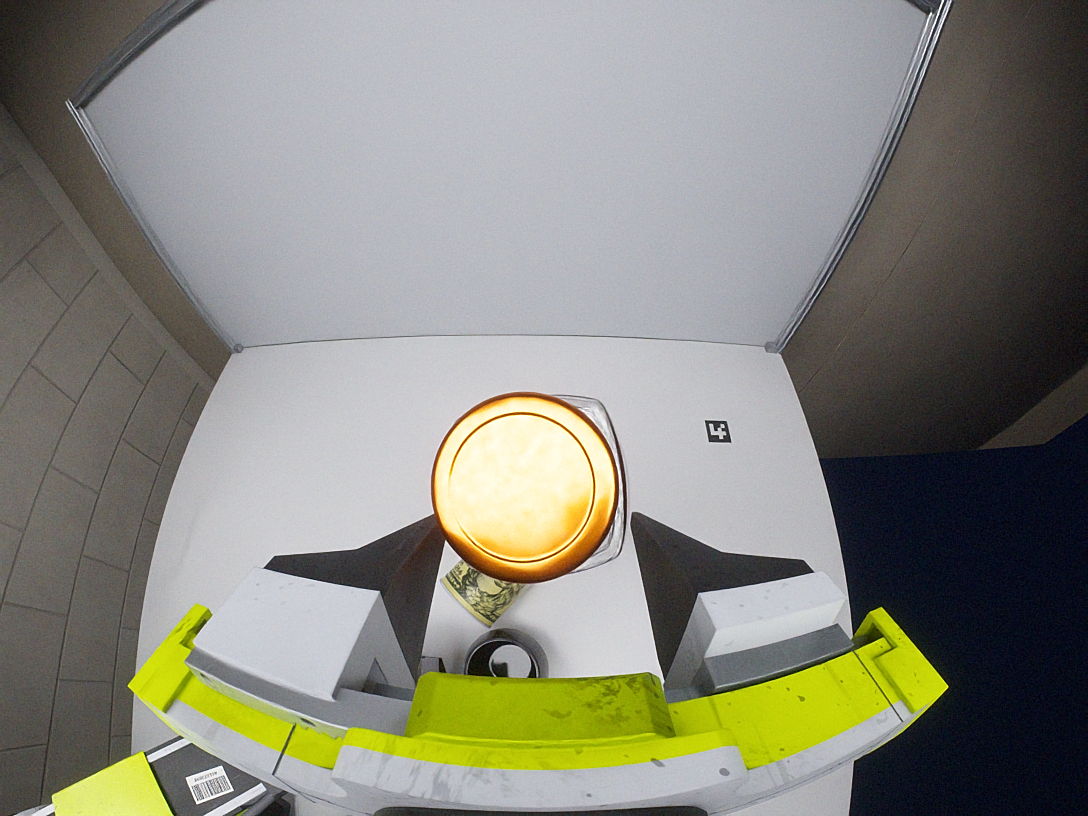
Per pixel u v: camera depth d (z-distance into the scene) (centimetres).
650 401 60.9
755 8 19.4
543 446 11.0
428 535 10.5
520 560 10.4
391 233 49.0
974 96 19.2
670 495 51.9
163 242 40.4
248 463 53.7
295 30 19.9
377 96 30.7
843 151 31.9
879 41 16.7
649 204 45.0
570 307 62.8
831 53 21.0
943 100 23.4
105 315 51.9
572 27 25.1
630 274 56.0
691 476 53.5
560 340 68.3
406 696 5.7
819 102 27.3
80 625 32.7
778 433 57.3
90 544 44.3
